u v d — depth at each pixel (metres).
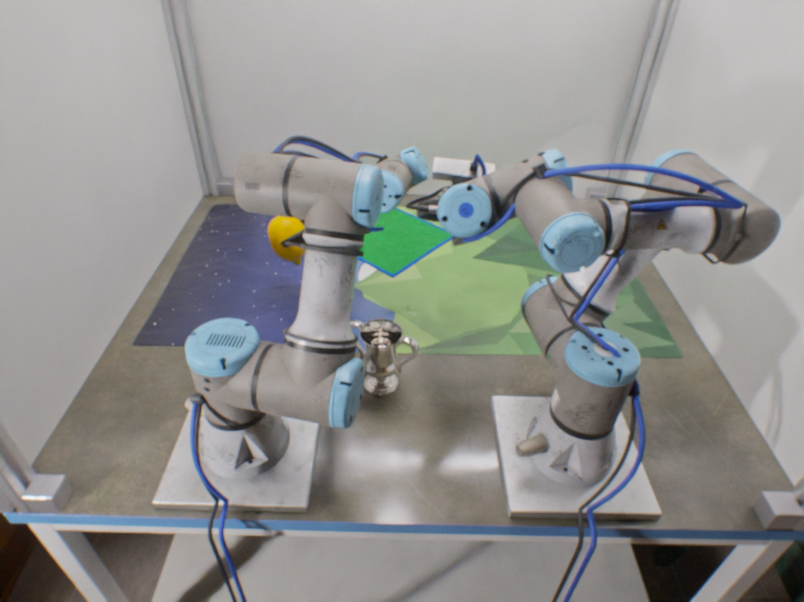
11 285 0.723
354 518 0.722
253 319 1.038
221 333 0.676
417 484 0.765
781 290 0.814
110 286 0.976
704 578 1.447
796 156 0.790
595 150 1.383
